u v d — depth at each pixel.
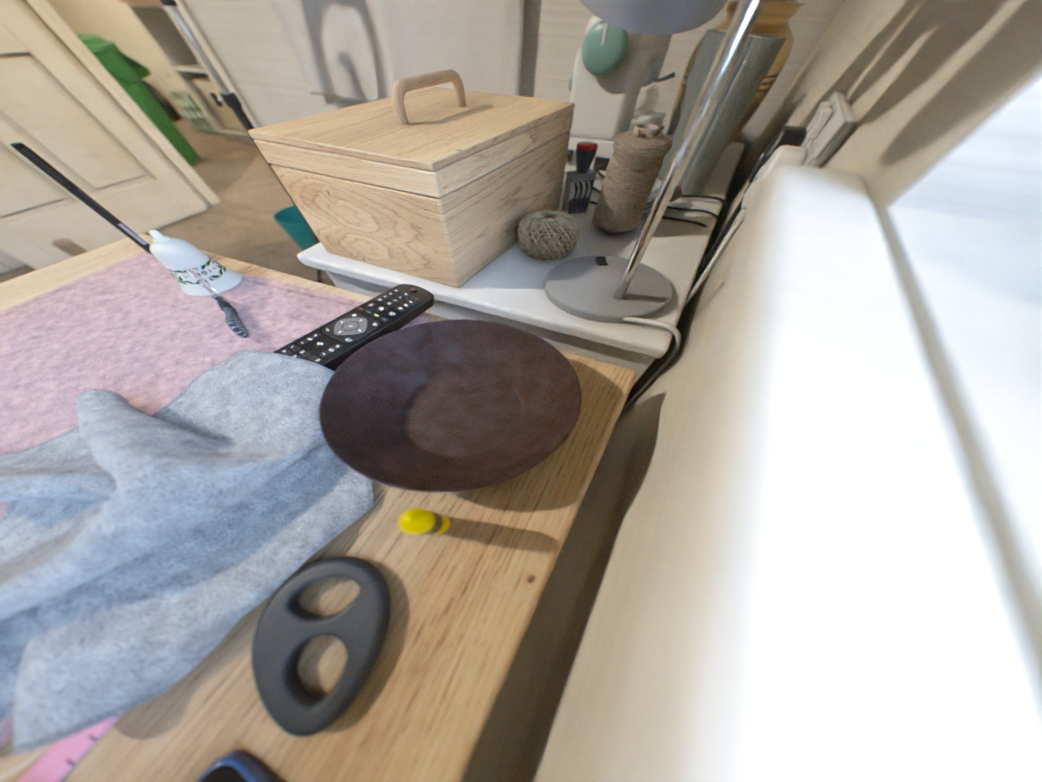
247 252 1.691
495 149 0.321
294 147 0.304
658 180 0.636
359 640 0.167
